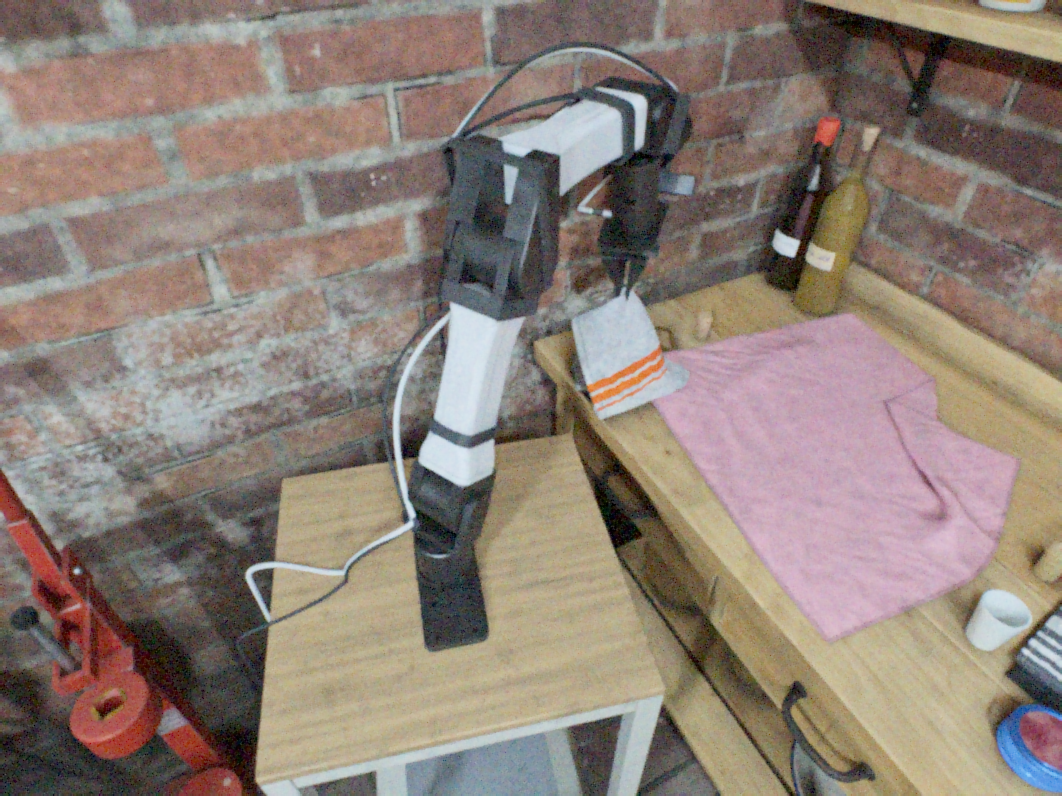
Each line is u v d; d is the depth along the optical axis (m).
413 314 0.999
